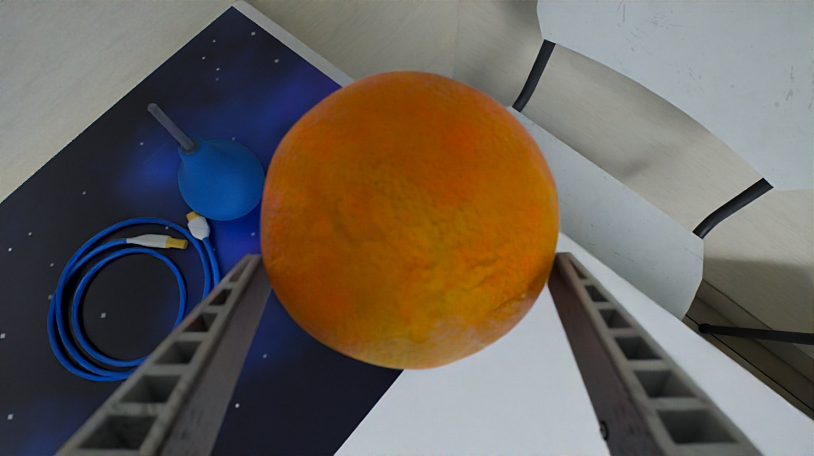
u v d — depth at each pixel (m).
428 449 0.301
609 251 0.637
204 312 0.096
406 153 0.086
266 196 0.100
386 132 0.087
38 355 0.320
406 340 0.091
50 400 0.310
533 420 0.306
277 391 0.311
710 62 0.485
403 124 0.088
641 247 0.636
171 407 0.073
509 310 0.095
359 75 0.737
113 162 0.367
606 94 0.781
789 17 0.419
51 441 0.302
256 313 0.109
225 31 0.407
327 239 0.086
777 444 0.299
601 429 0.085
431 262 0.085
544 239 0.095
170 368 0.081
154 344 0.322
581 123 0.883
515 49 0.849
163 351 0.085
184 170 0.301
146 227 0.349
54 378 0.315
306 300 0.093
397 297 0.086
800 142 0.467
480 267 0.087
